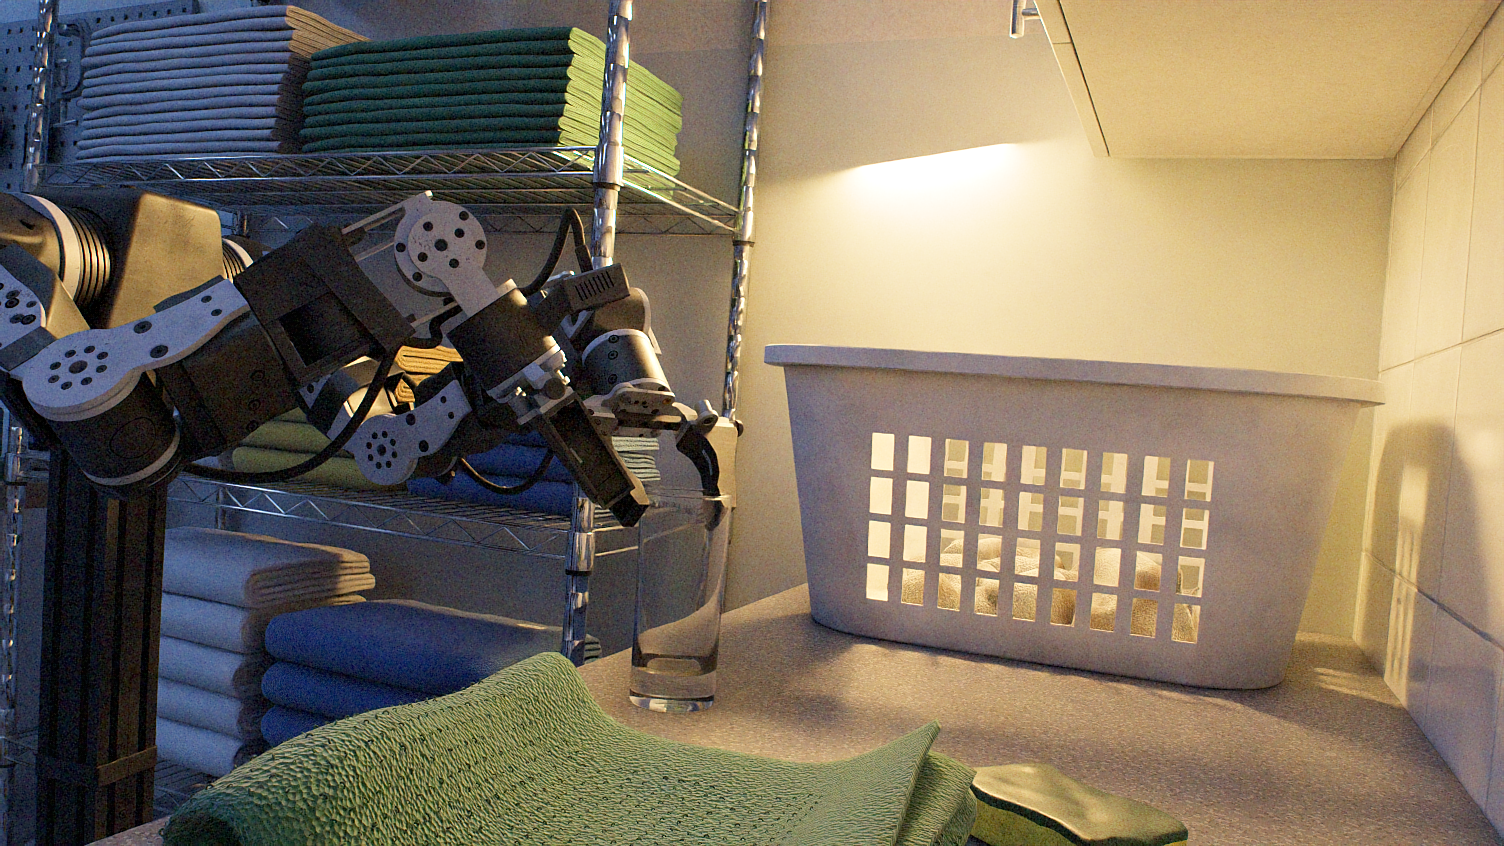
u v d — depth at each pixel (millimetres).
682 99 1431
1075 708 827
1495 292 727
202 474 667
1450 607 778
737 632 1012
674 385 1540
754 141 1463
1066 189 1340
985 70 1377
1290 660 1065
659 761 503
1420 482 926
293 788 335
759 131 1467
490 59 1222
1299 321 1242
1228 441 884
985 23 1377
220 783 335
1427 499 891
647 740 529
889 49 1424
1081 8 843
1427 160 1006
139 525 847
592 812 445
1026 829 529
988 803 546
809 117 1465
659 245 1549
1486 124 785
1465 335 805
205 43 1394
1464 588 744
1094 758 704
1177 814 609
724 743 681
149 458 612
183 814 326
